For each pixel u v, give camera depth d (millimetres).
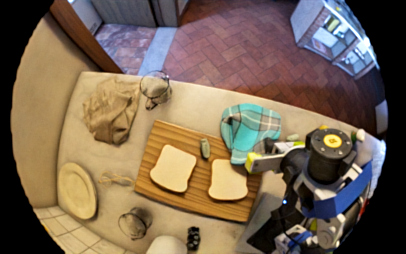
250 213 373
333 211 83
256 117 422
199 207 365
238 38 1560
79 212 338
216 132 425
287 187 226
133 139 420
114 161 406
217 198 359
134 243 346
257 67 1475
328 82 1459
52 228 173
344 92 1437
